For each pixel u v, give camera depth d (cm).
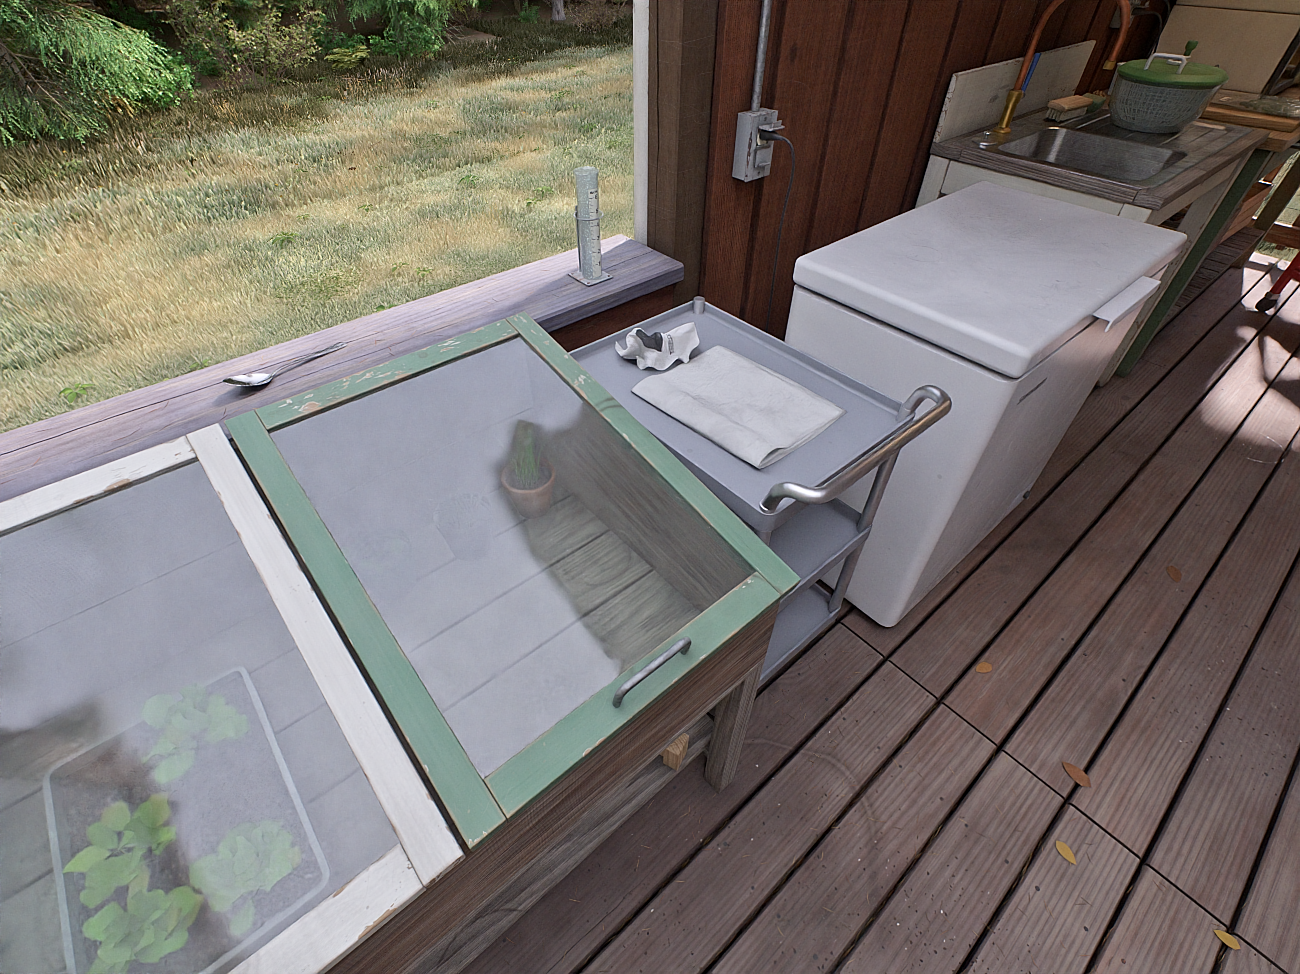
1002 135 173.5
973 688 145.5
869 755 133.9
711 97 116.9
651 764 116.8
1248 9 203.9
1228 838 122.2
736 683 92.7
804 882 116.5
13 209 603.7
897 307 110.9
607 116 902.2
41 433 87.7
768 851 120.3
